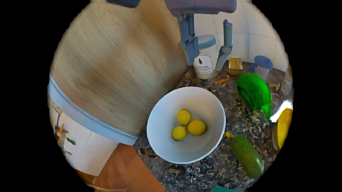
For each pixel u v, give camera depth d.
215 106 0.172
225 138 0.167
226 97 0.239
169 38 0.328
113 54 0.194
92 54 0.146
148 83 0.315
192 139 0.204
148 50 0.276
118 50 0.201
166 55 0.344
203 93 0.203
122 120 0.265
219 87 0.277
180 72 0.442
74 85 0.124
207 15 0.224
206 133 0.186
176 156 0.143
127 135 0.326
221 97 0.249
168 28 0.307
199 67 0.308
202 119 0.226
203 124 0.188
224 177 0.100
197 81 0.353
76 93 0.133
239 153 0.101
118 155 1.255
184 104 0.266
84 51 0.124
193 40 0.126
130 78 0.257
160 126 0.236
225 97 0.241
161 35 0.295
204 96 0.205
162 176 0.164
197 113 0.243
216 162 0.138
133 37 0.220
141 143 0.275
